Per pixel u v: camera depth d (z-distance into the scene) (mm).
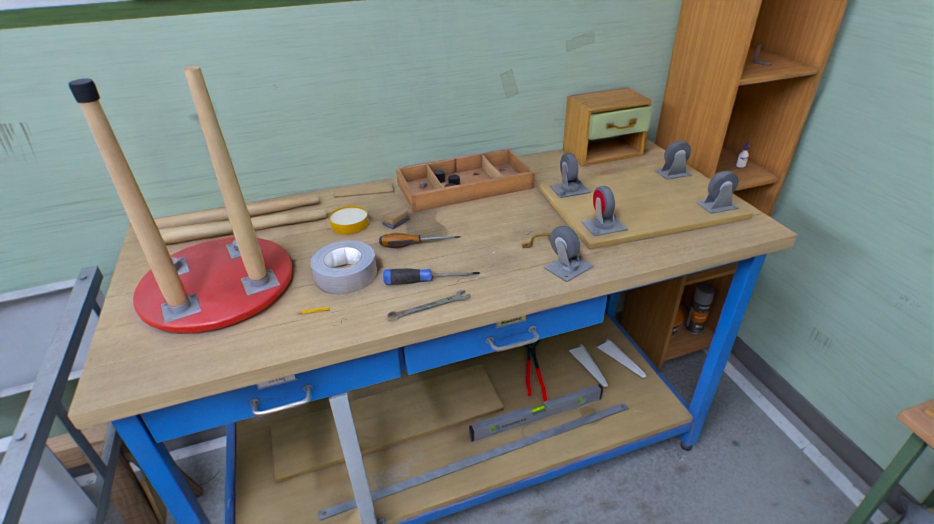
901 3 1306
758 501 1627
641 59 1596
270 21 1217
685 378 2026
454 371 1847
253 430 1663
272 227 1318
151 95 1218
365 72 1349
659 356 1999
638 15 1514
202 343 992
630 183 1432
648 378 1807
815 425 1809
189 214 1304
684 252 1203
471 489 1491
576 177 1376
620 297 2171
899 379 1510
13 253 1305
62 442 1224
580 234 1244
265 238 1278
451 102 1469
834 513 1593
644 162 1580
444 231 1291
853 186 1519
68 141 1213
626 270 1152
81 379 924
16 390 1342
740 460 1741
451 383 1780
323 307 1059
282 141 1374
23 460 865
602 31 1504
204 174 1354
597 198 1243
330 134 1406
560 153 1640
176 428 994
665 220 1277
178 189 1352
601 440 1613
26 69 1116
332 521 1423
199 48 1199
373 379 1097
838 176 1555
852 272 1577
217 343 991
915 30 1290
